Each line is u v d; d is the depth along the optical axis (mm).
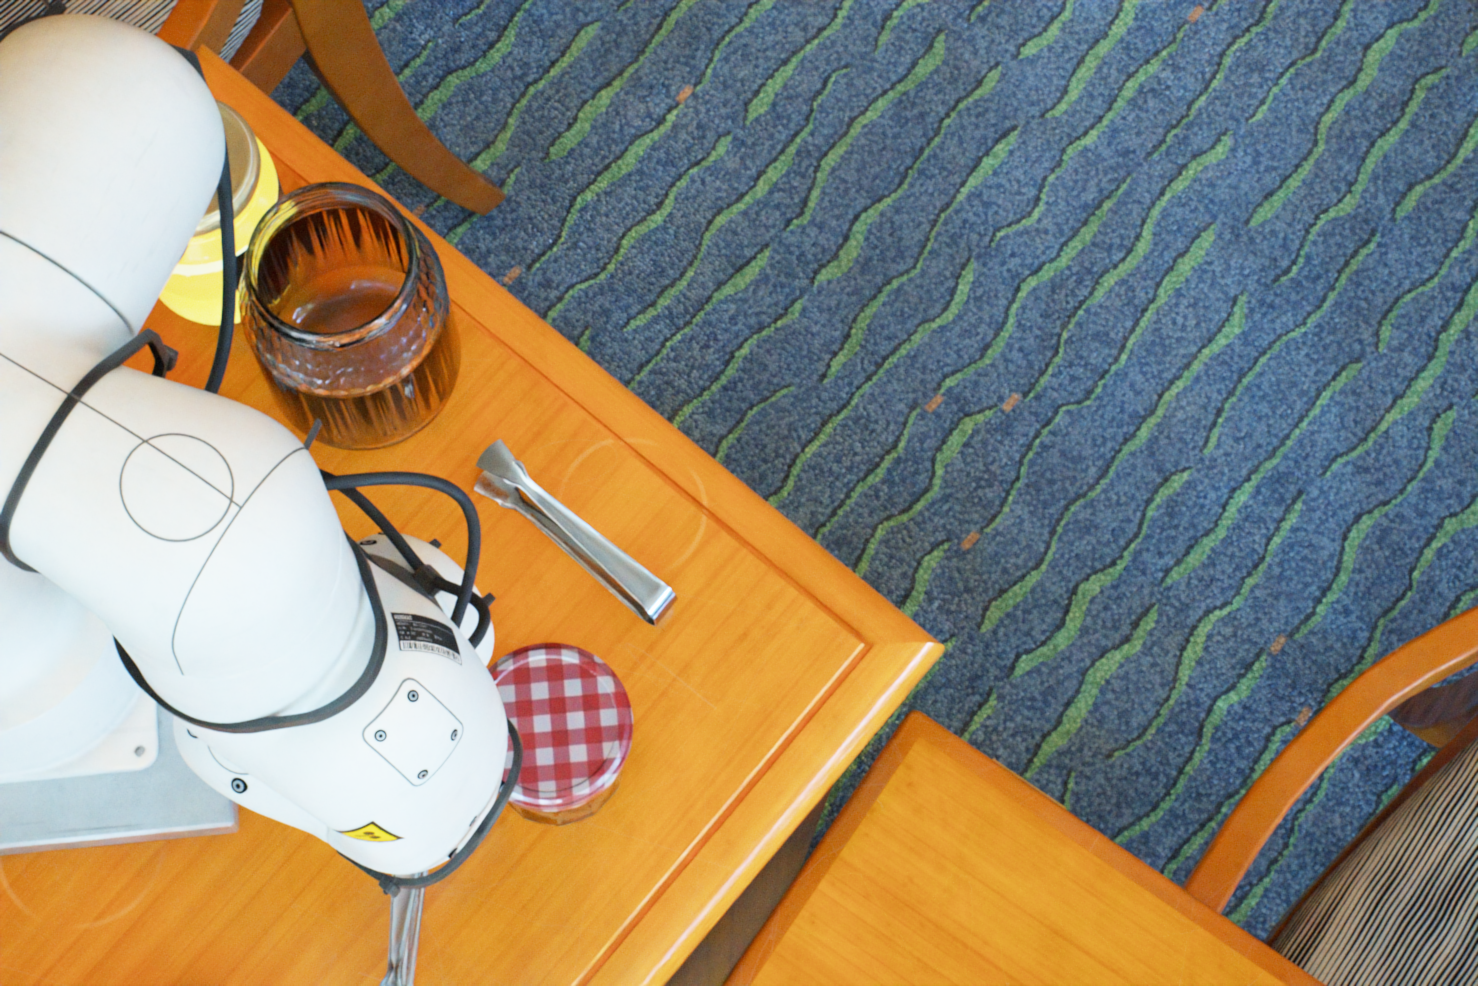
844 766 1263
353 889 1225
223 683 847
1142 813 2115
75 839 1214
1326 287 2252
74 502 784
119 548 784
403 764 904
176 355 849
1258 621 2163
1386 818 1672
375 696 897
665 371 2226
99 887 1225
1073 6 2331
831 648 1261
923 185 2279
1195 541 2183
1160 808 2116
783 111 2299
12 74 827
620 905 1224
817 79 2308
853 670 1262
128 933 1219
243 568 792
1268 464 2204
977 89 2306
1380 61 2316
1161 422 2215
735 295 2247
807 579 1275
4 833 1214
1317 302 2248
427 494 1283
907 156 2287
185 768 1224
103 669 1172
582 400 1302
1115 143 2291
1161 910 1339
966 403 2219
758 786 1245
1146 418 2216
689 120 2296
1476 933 1597
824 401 2219
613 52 2315
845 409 2217
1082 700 2143
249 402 1297
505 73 2309
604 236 2263
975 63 2314
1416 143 2293
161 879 1226
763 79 2308
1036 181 2280
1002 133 2294
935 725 1368
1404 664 1481
